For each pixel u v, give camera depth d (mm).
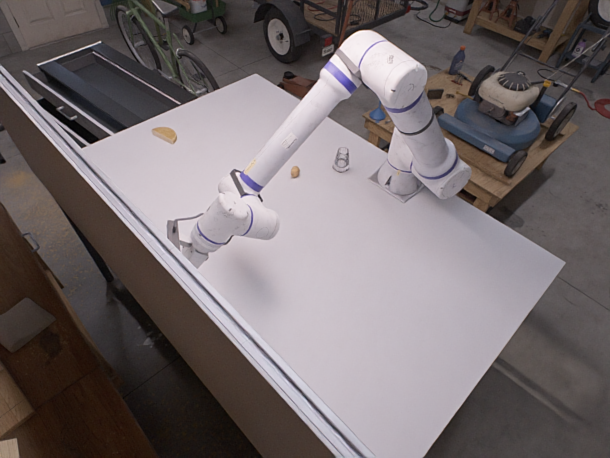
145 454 1080
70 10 4286
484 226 1666
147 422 1959
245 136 1987
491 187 2525
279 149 1197
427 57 4476
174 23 4764
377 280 1473
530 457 1929
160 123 2027
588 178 3262
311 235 1597
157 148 1901
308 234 1600
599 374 2207
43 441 1090
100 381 1197
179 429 1945
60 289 2180
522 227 2887
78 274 2483
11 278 1411
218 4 4390
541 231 2869
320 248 1557
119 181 1749
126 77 2564
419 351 1303
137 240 689
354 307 1397
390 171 1721
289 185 1776
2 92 985
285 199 1719
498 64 4438
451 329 1358
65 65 2587
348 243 1579
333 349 1295
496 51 4637
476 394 2110
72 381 1194
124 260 997
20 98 915
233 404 940
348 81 1115
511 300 1441
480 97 2684
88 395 1171
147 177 1772
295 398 516
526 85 2500
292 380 531
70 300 2367
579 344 2318
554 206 3038
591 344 2321
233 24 4811
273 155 1204
